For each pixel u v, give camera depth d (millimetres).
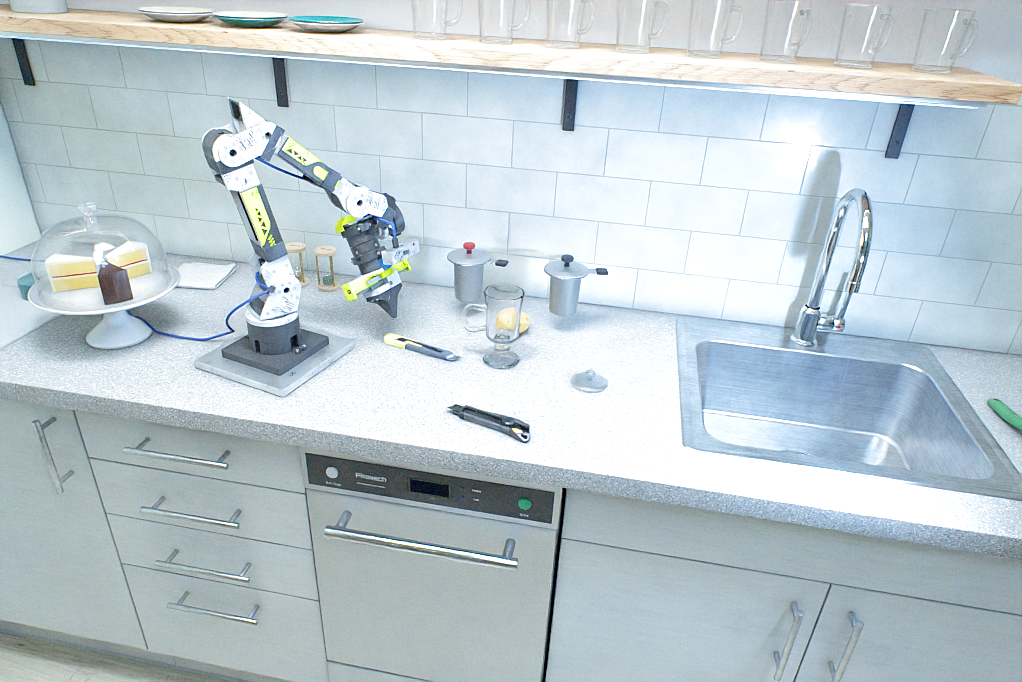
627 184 1468
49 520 1447
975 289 1435
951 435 1267
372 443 1131
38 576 1548
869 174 1370
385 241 1510
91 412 1218
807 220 1434
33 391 1221
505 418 1158
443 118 1475
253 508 1314
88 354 1317
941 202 1369
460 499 1183
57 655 1751
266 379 1238
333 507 1253
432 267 1645
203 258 1750
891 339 1519
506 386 1283
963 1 1218
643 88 1374
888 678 1215
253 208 1156
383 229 1338
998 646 1137
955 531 1003
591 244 1545
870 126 1330
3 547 1522
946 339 1496
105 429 1289
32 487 1407
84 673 1712
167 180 1669
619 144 1433
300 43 1228
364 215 1295
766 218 1447
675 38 1330
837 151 1361
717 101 1360
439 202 1566
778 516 1049
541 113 1433
